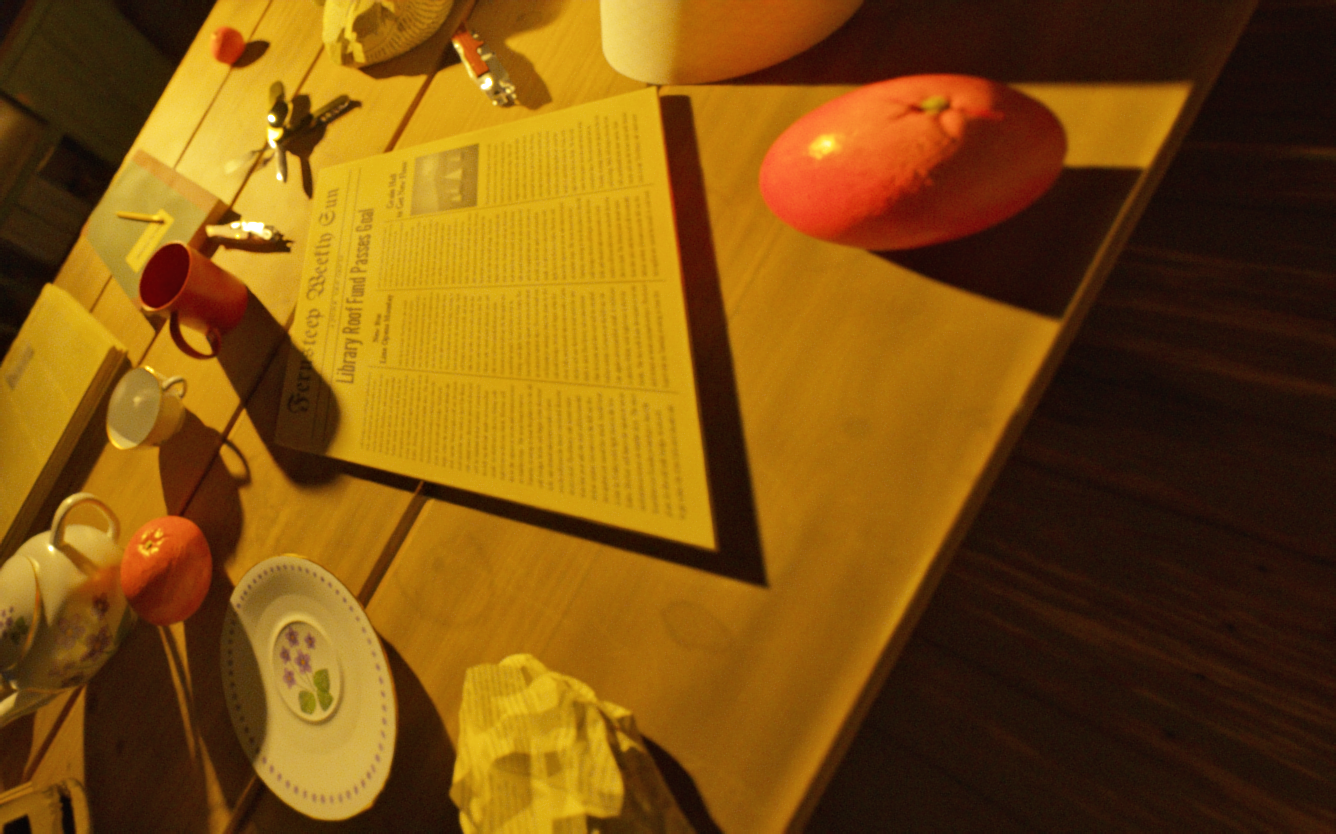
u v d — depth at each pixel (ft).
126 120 7.066
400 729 0.897
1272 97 1.841
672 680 0.707
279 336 1.479
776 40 0.870
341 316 1.317
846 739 0.601
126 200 2.405
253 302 1.609
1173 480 1.687
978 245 0.679
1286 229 1.727
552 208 1.058
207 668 1.202
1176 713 1.544
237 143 2.059
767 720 0.640
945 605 1.875
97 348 1.956
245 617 1.137
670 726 0.691
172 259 1.625
